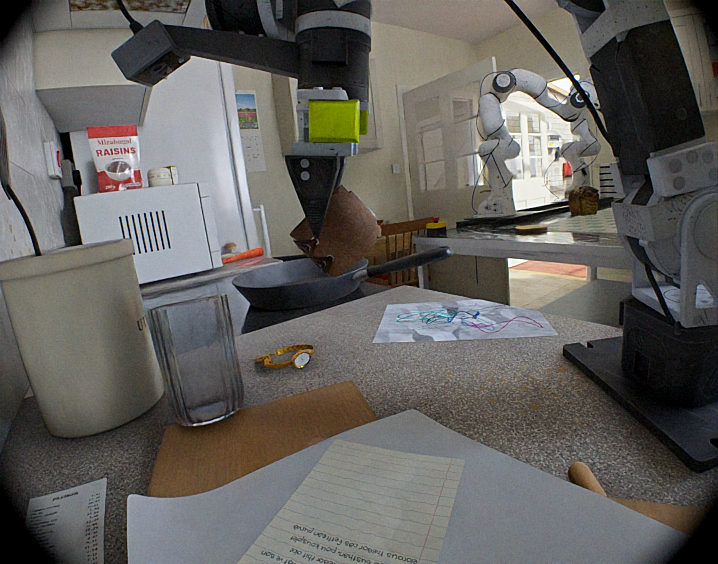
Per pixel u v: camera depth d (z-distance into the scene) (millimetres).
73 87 827
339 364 394
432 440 246
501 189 1869
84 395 290
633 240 252
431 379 340
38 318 271
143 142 1347
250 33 266
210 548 172
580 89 247
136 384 324
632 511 147
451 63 3861
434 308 535
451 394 311
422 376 347
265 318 622
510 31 3662
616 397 262
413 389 326
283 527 183
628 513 147
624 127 238
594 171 3312
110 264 307
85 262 285
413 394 318
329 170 244
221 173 1528
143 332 343
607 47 221
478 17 3348
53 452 273
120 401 310
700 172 201
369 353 412
